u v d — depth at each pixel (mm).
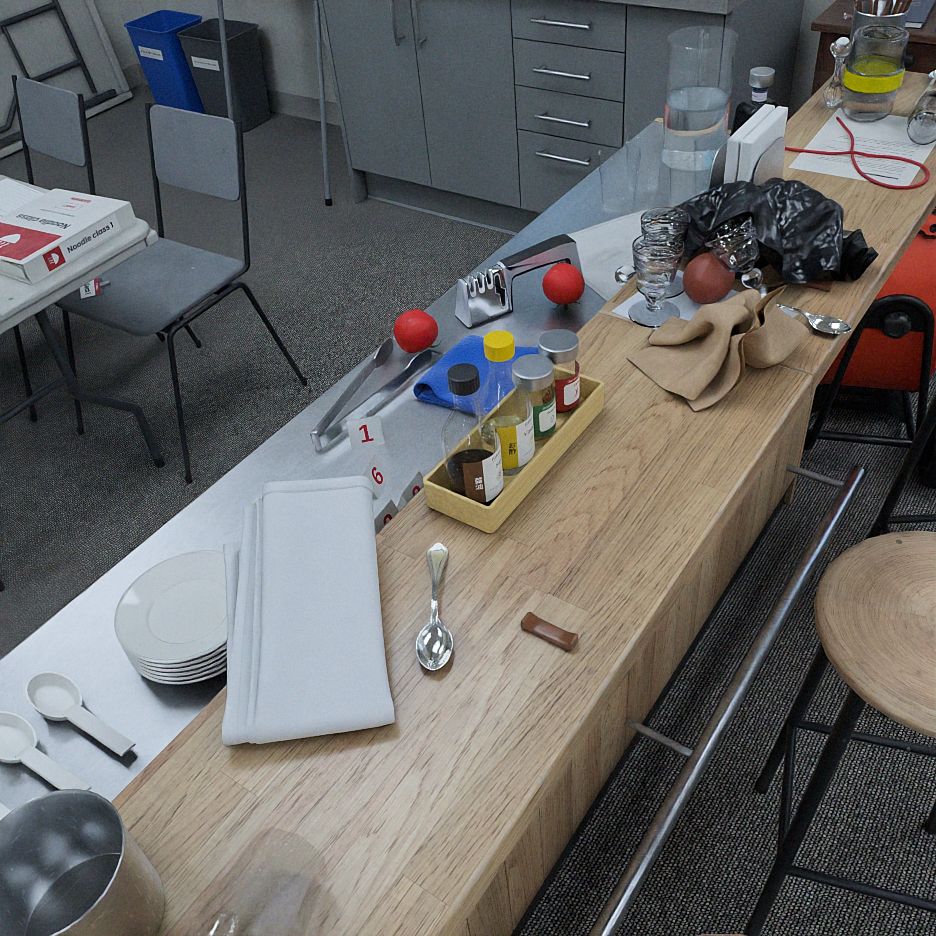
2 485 2628
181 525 1141
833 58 2580
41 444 2752
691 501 887
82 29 4563
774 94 2939
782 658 1984
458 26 2966
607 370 1050
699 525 864
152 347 3086
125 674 980
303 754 722
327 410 1285
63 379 2271
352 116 3463
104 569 2350
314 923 626
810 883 1636
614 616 794
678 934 1593
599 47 2731
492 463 855
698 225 1140
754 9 2570
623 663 765
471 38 2964
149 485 2574
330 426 1258
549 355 934
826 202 1114
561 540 865
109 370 3008
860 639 1123
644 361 1047
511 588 827
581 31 2733
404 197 3650
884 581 1186
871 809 1725
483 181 3286
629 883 1451
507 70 2958
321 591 781
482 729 725
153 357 3042
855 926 1578
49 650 1013
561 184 3101
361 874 648
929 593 1167
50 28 4440
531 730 720
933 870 1635
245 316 3179
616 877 1673
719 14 2477
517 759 703
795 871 1385
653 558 839
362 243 3488
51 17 4433
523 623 787
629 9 2610
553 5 2735
